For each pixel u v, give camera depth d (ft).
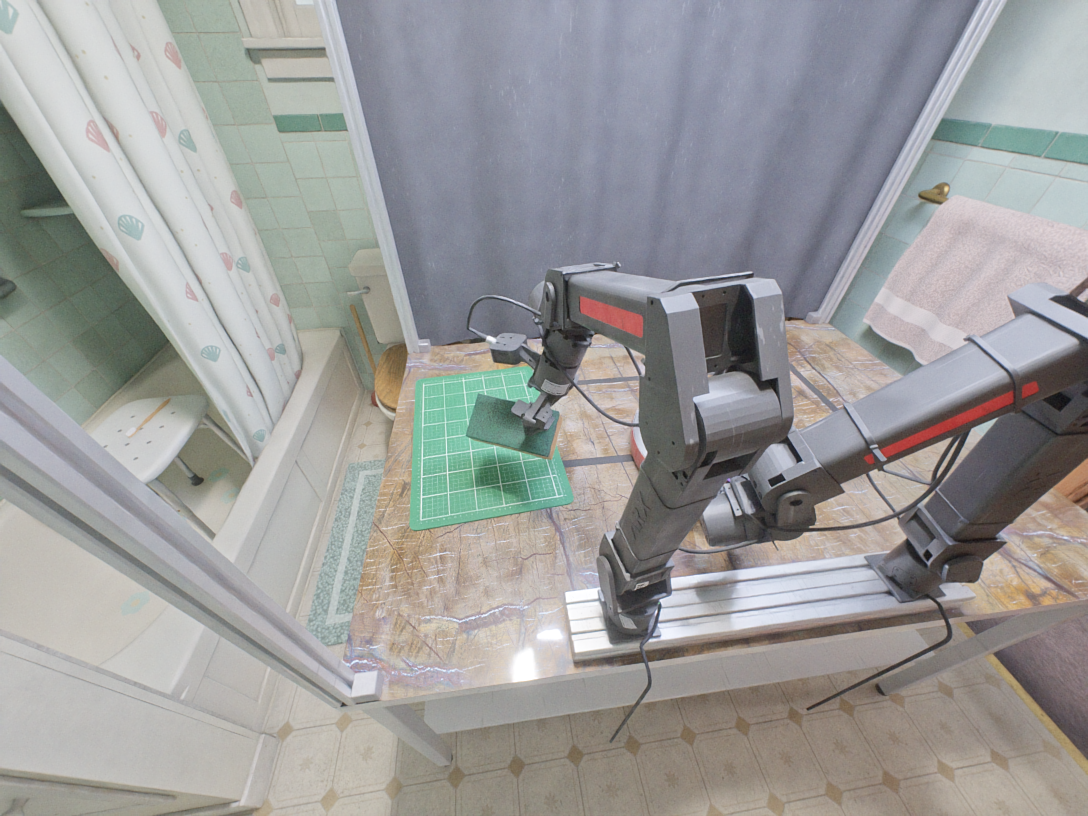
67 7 2.340
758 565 2.060
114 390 4.914
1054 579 1.991
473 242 3.192
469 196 2.963
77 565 4.049
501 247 3.192
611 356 3.528
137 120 2.726
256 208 4.910
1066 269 2.676
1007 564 2.052
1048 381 0.987
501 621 1.865
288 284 5.580
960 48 2.604
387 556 2.116
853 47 2.626
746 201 3.150
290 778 3.196
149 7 2.953
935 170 3.649
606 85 2.572
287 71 4.109
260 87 4.181
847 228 3.425
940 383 1.094
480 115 2.629
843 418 1.249
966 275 3.257
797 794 3.100
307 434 4.790
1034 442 1.177
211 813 2.927
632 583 1.417
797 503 1.324
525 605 1.919
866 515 2.279
